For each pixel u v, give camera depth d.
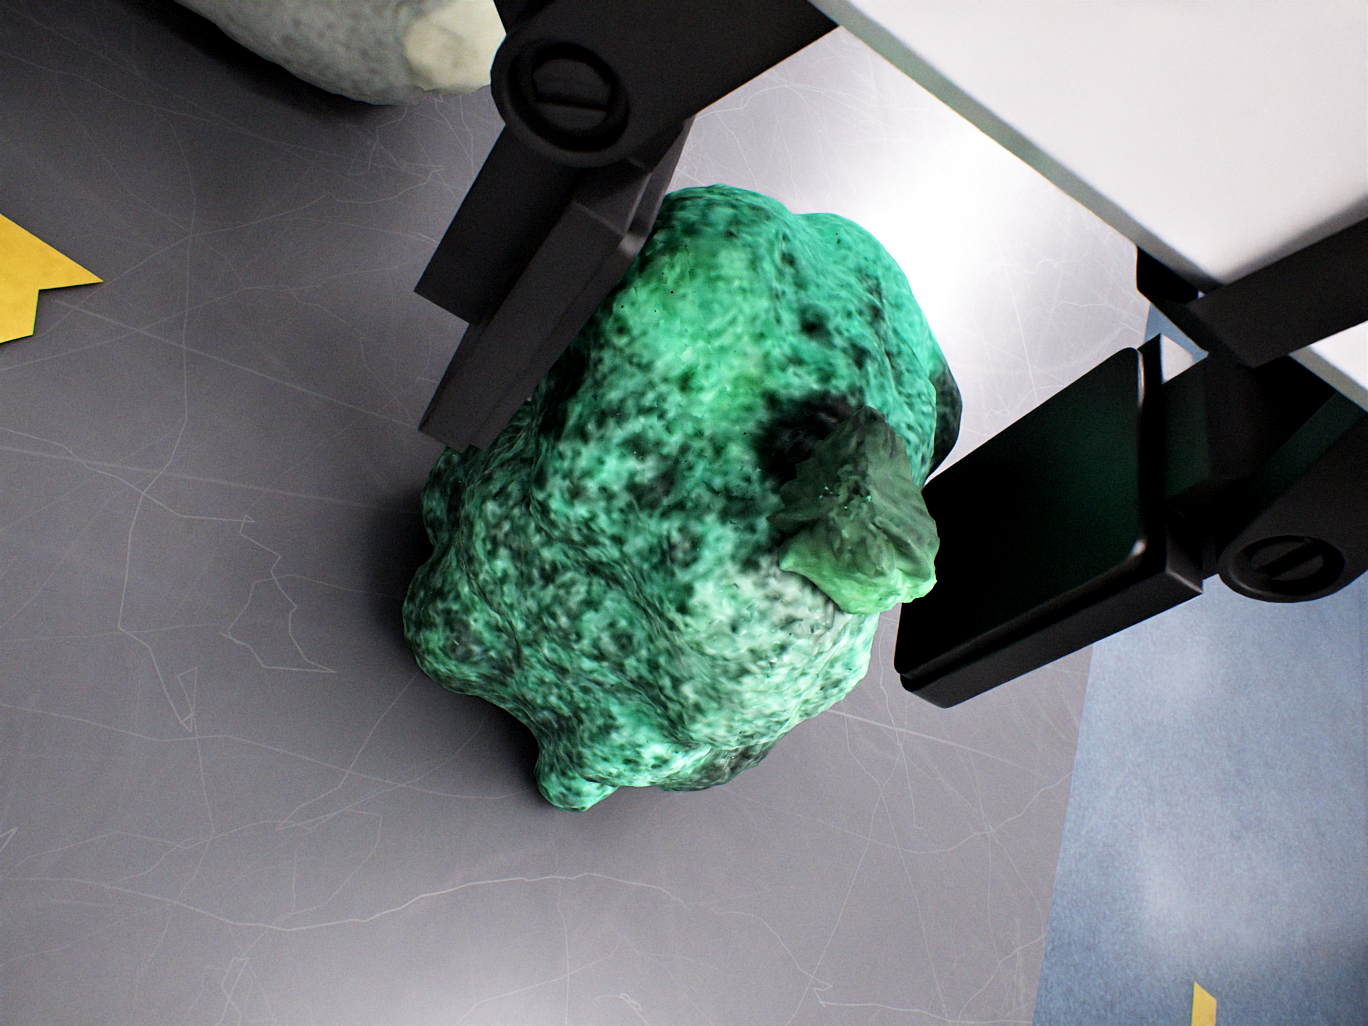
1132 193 0.064
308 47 0.173
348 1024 0.138
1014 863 0.220
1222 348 0.072
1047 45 0.059
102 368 0.151
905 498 0.110
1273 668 2.118
